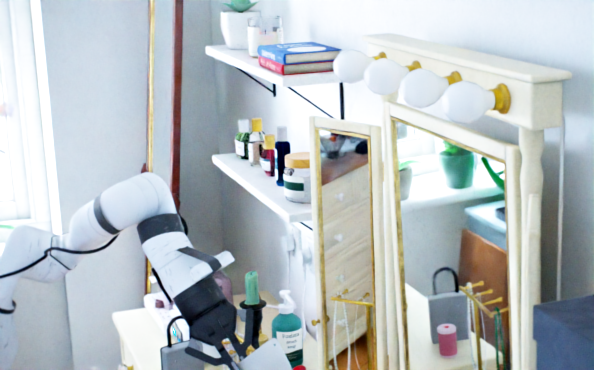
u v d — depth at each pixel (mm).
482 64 1517
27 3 3528
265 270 3139
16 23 3531
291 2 2638
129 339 2729
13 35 3535
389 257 1978
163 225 1792
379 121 2187
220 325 1796
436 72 1673
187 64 3423
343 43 2331
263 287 3181
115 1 3313
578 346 1099
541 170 1473
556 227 1584
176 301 1787
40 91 3553
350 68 1824
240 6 2711
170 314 2588
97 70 3336
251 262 3281
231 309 1802
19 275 1981
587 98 1471
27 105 3592
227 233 3534
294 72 2270
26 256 1972
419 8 1947
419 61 1727
